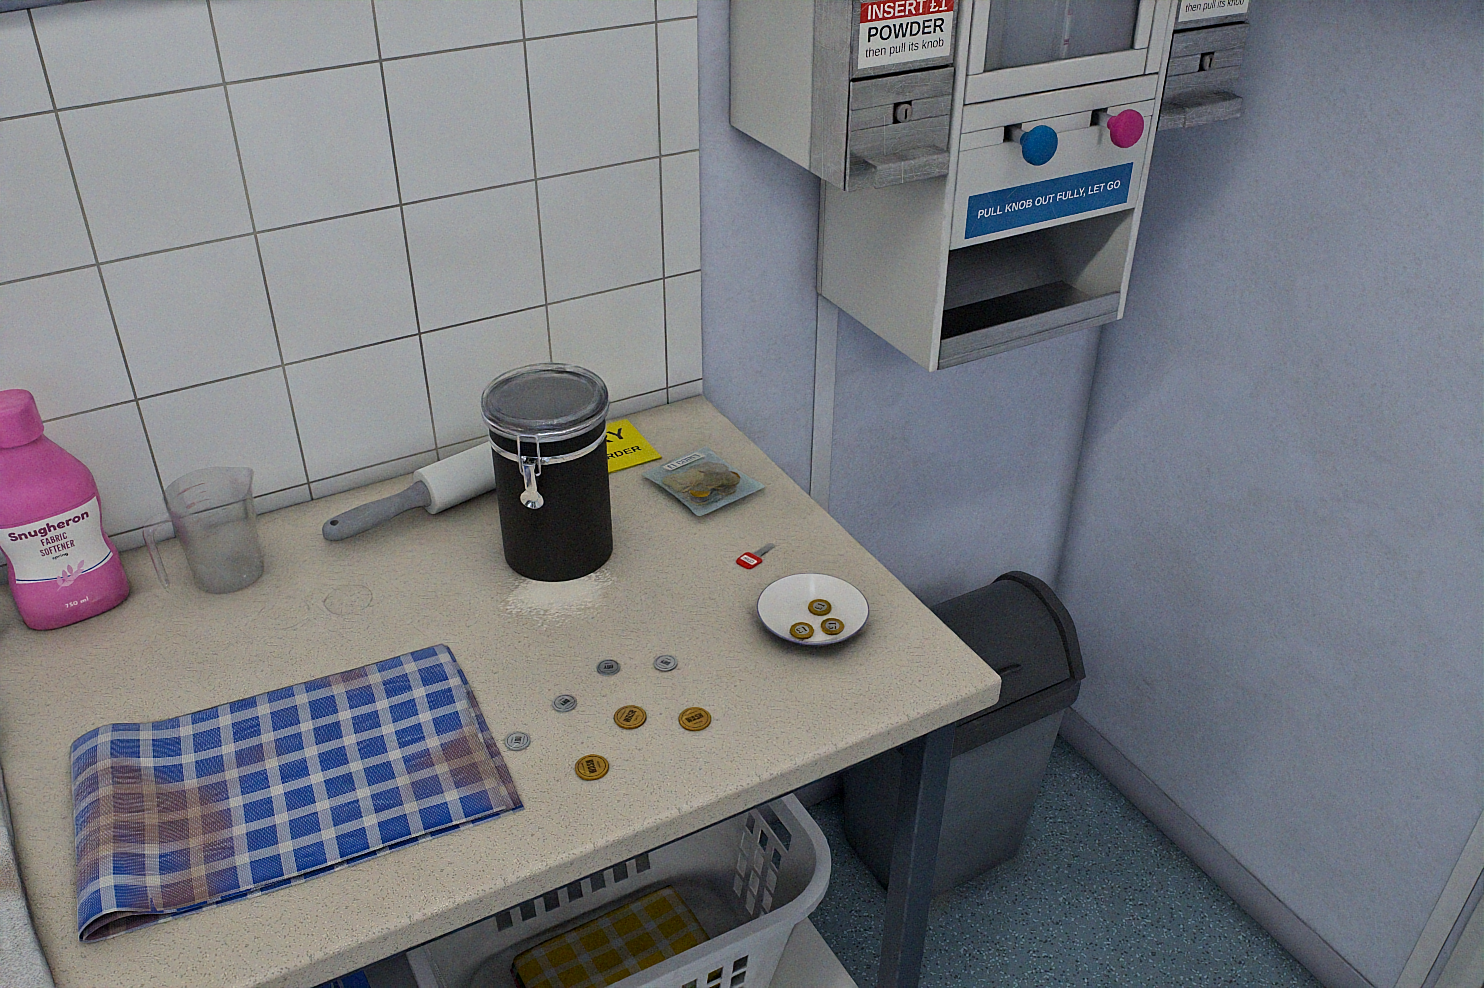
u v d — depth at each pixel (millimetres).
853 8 1191
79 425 1264
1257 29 1562
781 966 1683
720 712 1152
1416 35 1377
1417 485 1535
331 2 1185
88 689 1170
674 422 1573
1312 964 1908
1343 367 1587
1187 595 1955
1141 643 2083
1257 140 1609
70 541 1206
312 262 1301
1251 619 1847
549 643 1229
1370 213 1492
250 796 1056
